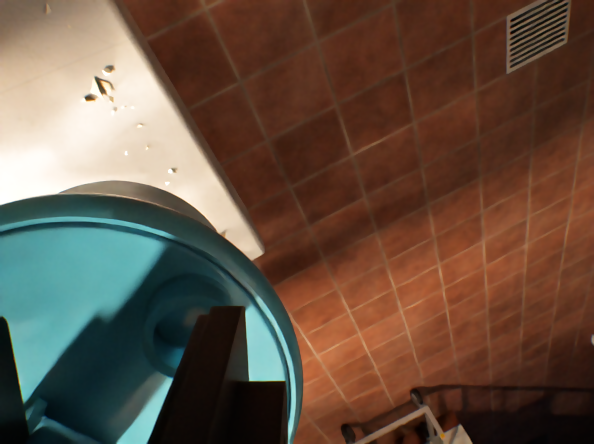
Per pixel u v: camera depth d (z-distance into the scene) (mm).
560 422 4920
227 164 1481
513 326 2997
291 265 1889
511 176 2017
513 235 2319
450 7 1403
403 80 1511
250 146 1468
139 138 264
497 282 2562
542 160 2022
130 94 247
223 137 1416
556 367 3780
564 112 1875
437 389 3218
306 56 1343
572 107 1873
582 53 1707
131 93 247
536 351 3408
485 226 2187
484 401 3699
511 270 2532
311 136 1525
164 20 1154
